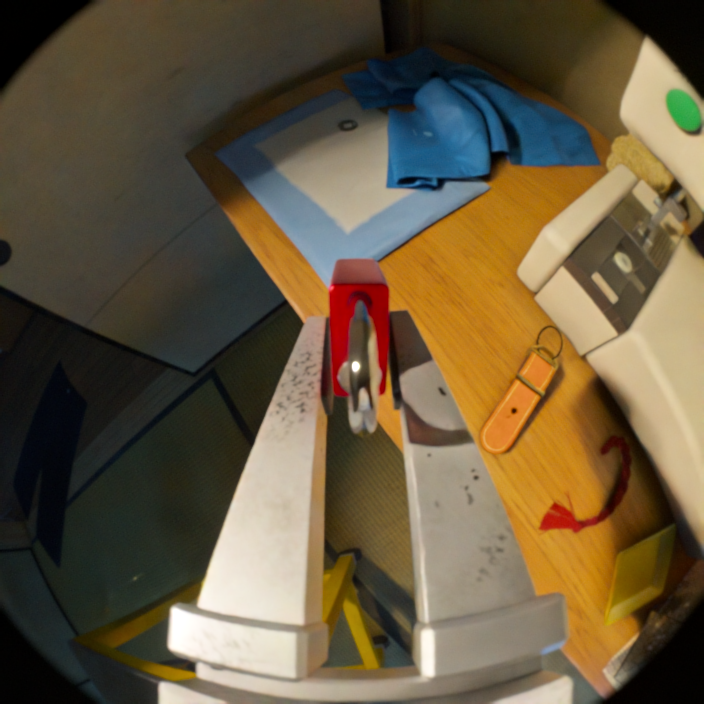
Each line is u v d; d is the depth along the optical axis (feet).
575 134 0.936
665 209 0.459
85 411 3.616
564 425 0.722
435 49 1.267
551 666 1.908
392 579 2.652
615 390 0.656
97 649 0.766
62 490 3.330
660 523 0.564
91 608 2.756
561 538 0.639
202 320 2.830
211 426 3.307
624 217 0.576
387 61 1.218
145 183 1.437
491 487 0.188
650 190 0.587
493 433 0.730
